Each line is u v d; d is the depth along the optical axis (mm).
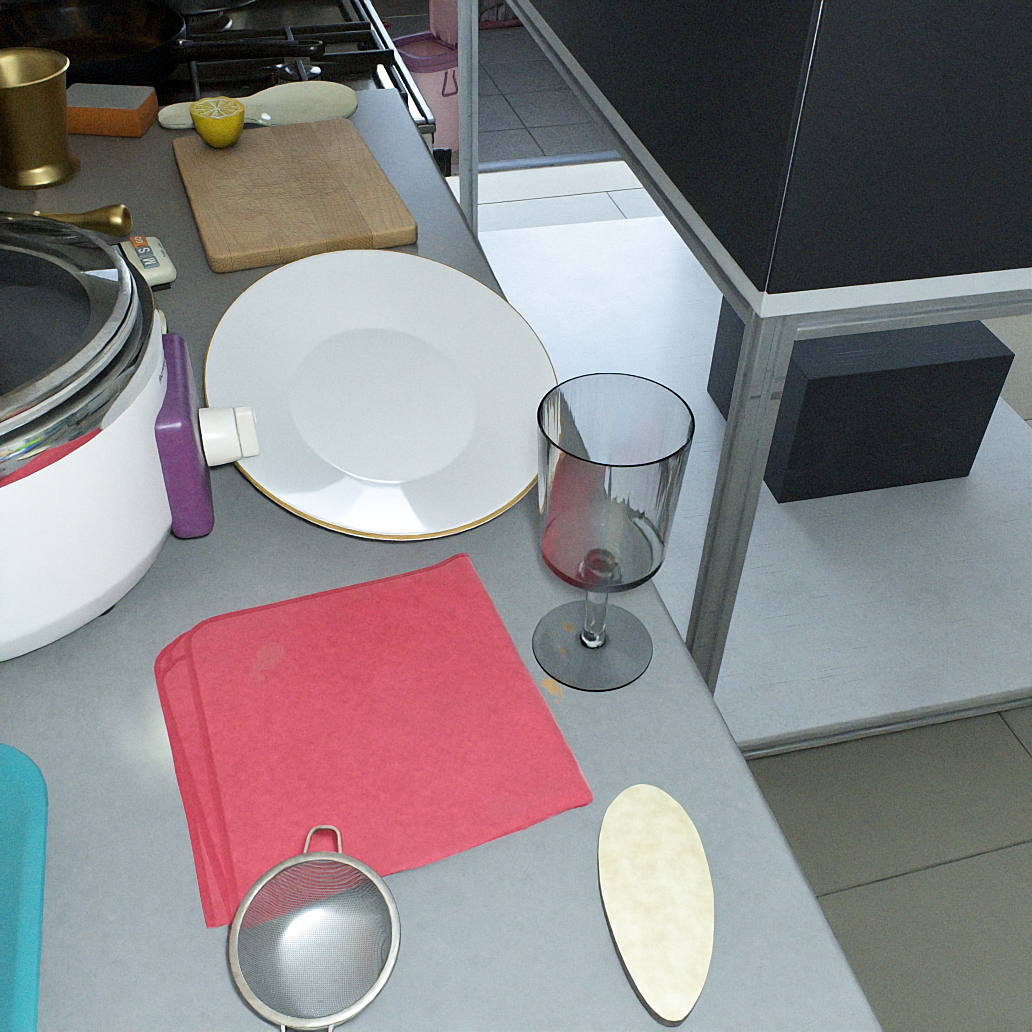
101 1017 464
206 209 997
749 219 927
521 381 792
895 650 1527
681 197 1088
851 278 935
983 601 1603
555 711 594
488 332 843
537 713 580
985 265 959
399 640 624
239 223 978
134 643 624
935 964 1421
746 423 1040
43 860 498
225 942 491
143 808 542
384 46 1539
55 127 1041
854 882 1508
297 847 523
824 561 1660
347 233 967
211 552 682
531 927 500
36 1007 448
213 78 1432
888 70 814
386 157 1134
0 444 508
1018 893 1500
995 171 896
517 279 2289
